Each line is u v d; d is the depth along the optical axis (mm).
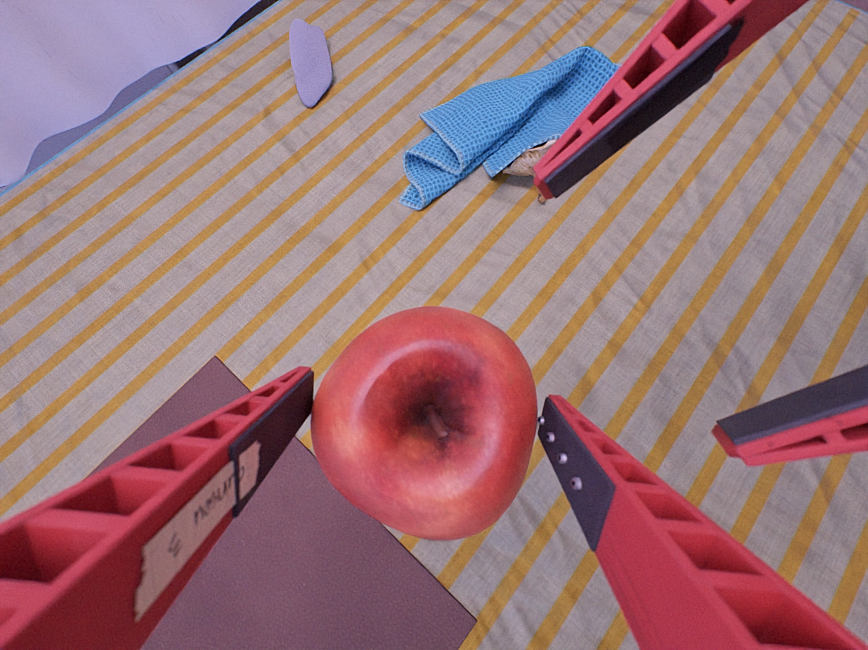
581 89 394
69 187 370
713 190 357
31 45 332
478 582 256
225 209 358
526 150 319
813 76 402
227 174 372
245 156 379
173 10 392
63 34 351
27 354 314
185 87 412
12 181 371
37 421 296
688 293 323
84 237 351
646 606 52
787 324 312
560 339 311
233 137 387
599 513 66
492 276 331
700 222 345
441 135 355
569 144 77
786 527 264
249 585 255
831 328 310
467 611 249
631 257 335
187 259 341
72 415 297
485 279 330
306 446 286
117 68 397
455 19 441
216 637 246
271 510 270
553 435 92
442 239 344
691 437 284
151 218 356
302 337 315
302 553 261
